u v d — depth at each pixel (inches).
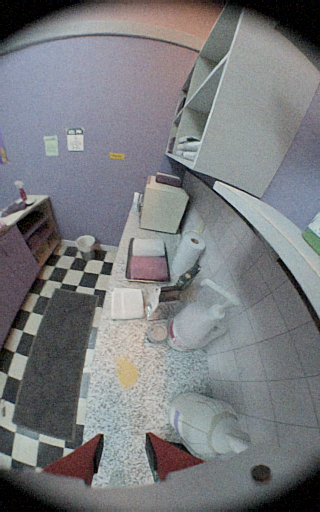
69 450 15.39
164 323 22.02
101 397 12.16
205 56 9.24
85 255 66.10
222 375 14.12
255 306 12.47
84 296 55.63
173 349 19.06
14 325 36.59
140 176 48.38
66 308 49.39
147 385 14.58
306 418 3.22
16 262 37.83
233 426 5.85
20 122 24.29
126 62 17.48
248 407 8.33
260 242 13.02
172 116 31.57
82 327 46.15
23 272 42.23
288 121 6.22
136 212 47.79
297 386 5.21
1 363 25.30
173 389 14.63
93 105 27.03
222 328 13.11
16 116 22.04
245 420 7.74
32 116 24.33
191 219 36.23
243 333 13.18
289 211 9.44
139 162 44.13
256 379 9.17
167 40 12.08
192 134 22.03
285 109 5.50
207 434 6.00
